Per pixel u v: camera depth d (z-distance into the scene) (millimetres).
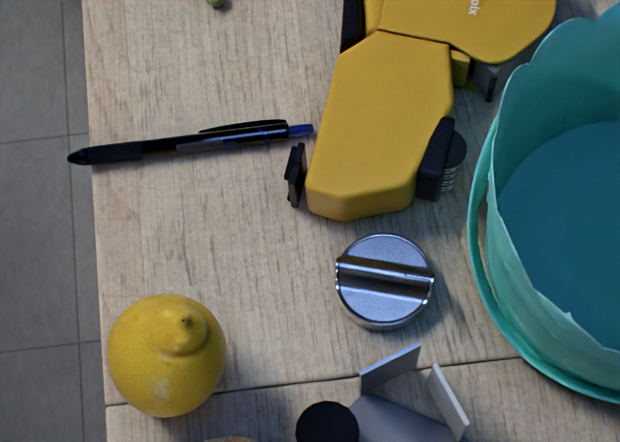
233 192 698
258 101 716
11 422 1568
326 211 676
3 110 1719
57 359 1593
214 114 715
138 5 741
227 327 671
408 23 682
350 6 698
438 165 653
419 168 654
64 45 1750
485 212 687
